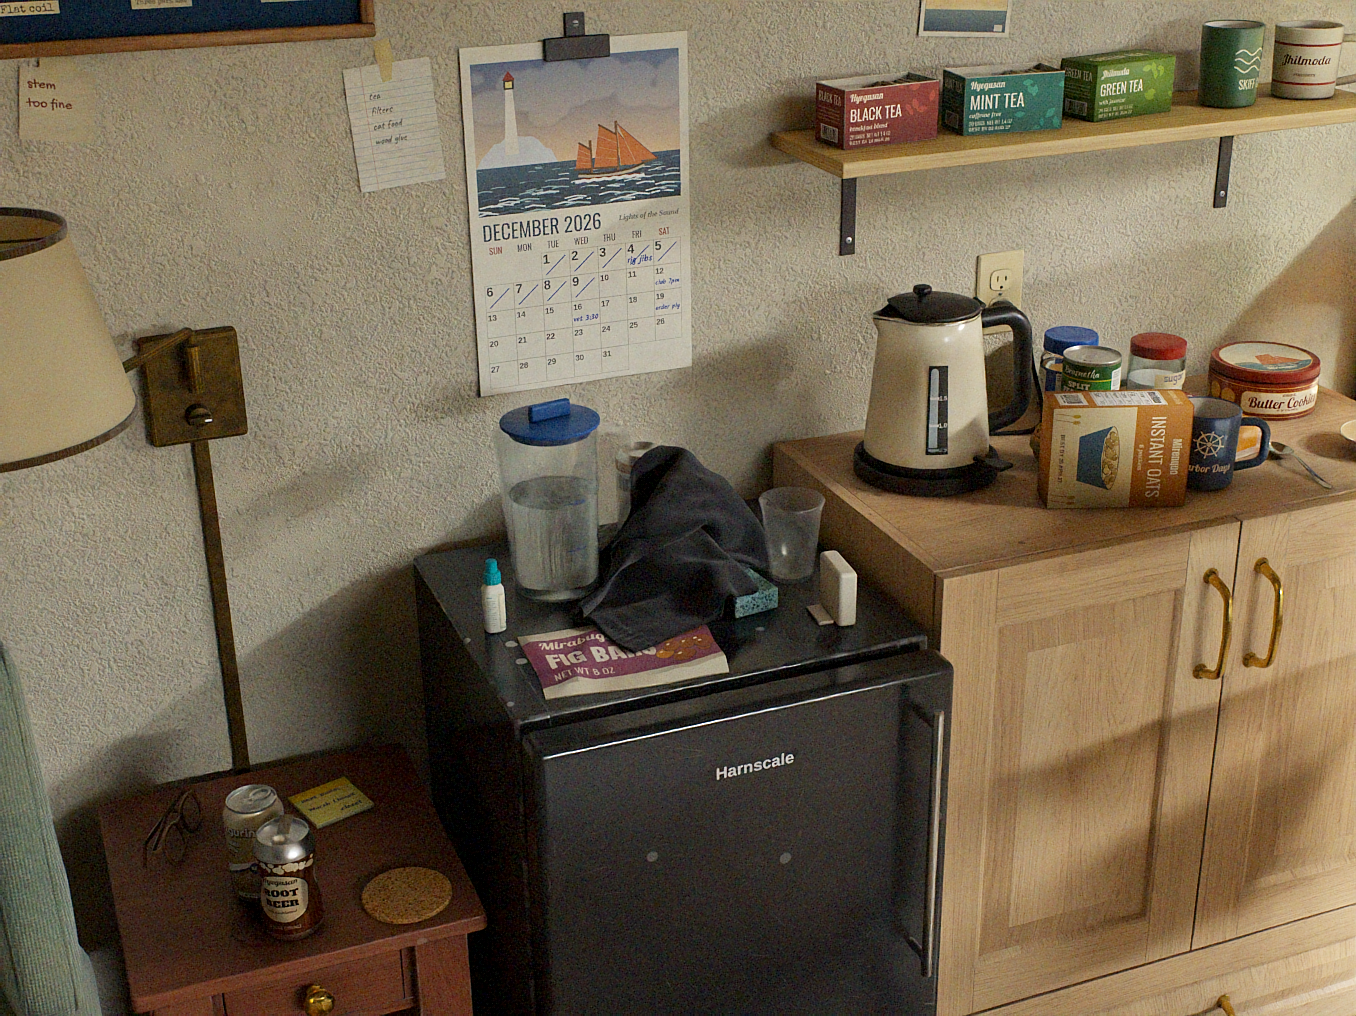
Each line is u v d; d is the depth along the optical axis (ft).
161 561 6.948
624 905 6.138
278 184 6.583
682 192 7.166
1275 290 8.472
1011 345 8.035
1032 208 7.812
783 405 7.715
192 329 6.662
